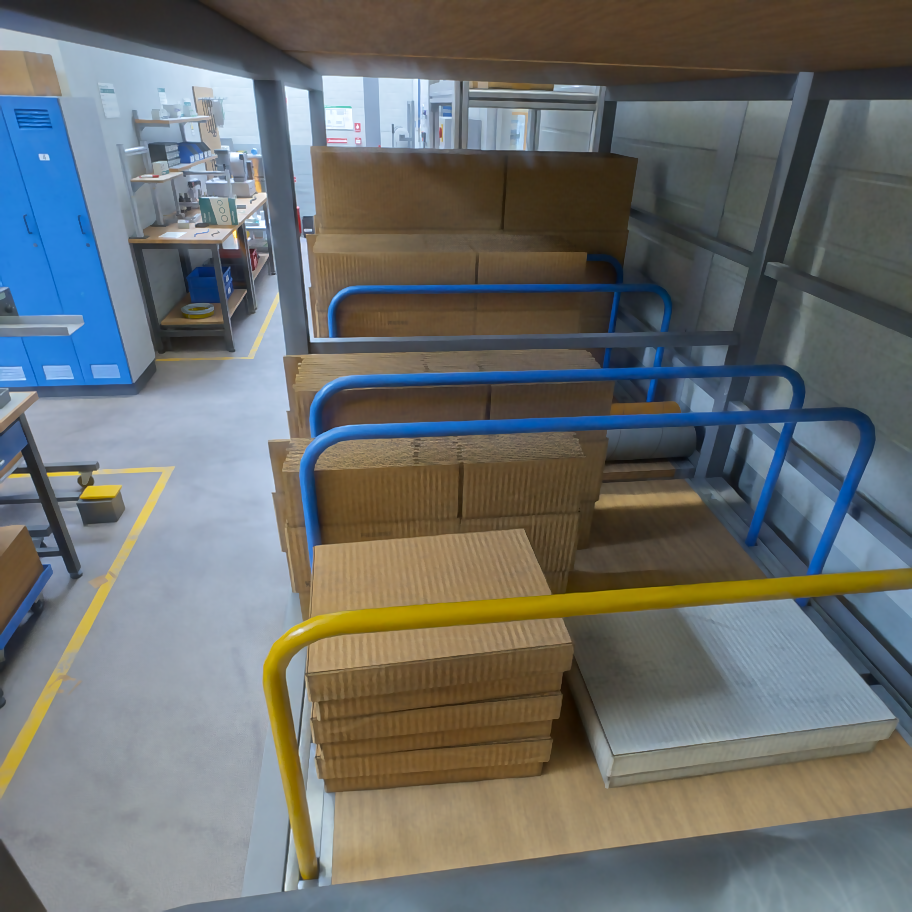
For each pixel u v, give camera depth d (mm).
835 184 896
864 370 858
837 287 820
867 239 843
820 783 628
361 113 8813
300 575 729
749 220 1106
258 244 7353
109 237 3877
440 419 801
